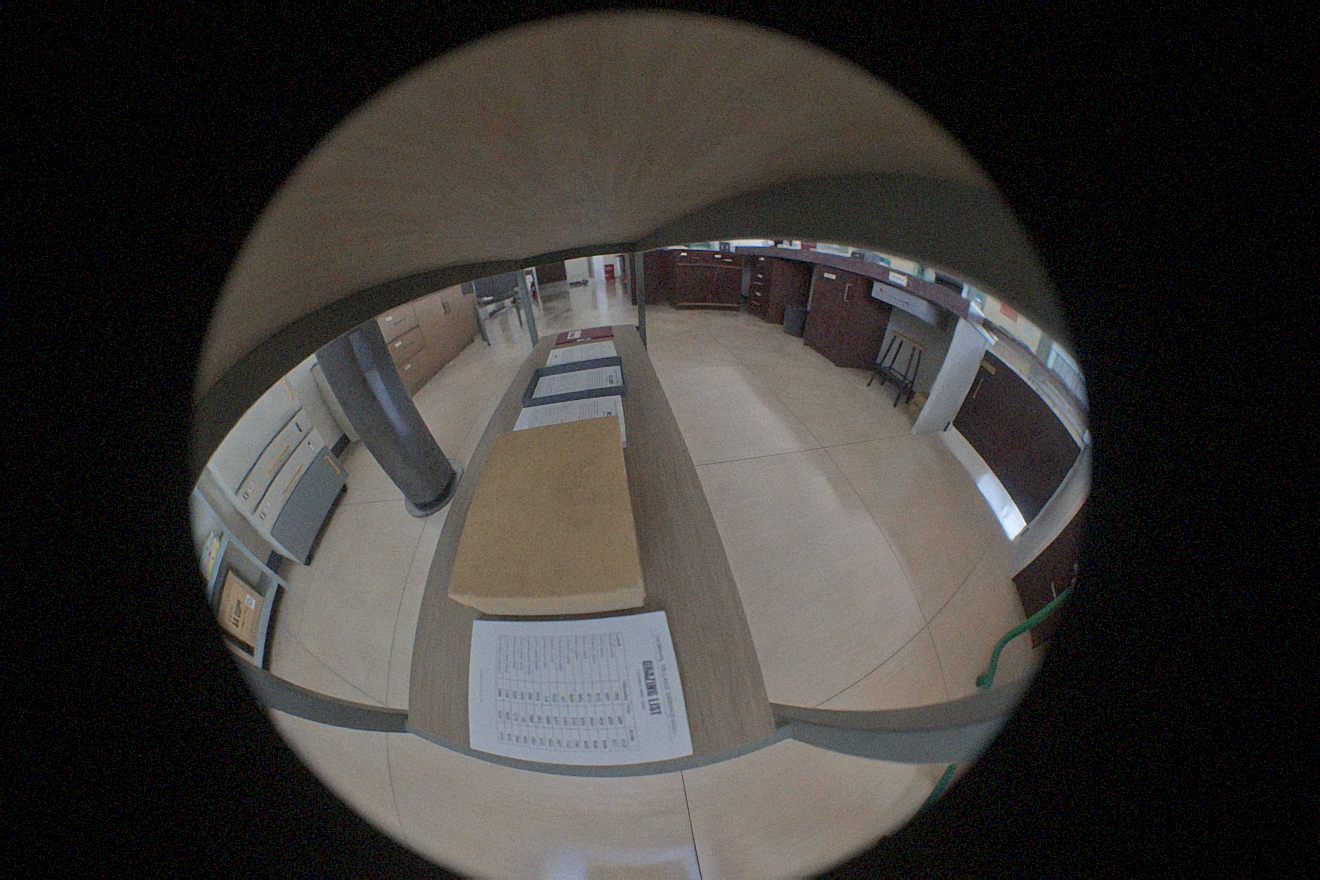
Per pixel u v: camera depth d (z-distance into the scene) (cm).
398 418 57.4
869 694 27.8
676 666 25.8
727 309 273.0
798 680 36.9
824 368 150.4
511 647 26.9
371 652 35.2
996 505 47.4
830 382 134.2
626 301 331.2
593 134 7.0
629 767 17.0
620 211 31.9
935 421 88.2
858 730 8.4
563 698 22.3
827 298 139.1
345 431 111.5
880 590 46.8
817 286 144.4
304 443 53.0
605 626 29.8
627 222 44.0
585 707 21.6
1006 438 42.6
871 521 63.4
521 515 33.5
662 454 55.5
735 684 23.7
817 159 6.3
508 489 37.1
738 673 24.7
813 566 57.0
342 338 32.4
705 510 44.5
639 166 13.0
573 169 12.2
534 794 19.3
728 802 17.7
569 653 26.9
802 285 202.7
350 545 61.5
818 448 90.5
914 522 58.8
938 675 20.2
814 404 114.6
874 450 87.5
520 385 86.2
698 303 265.4
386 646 38.6
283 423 38.7
